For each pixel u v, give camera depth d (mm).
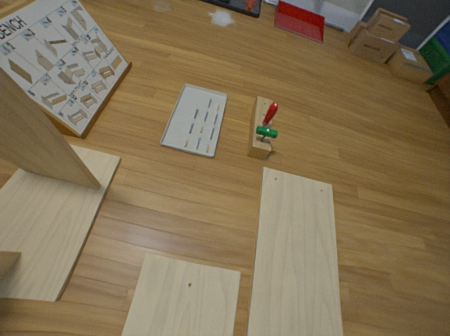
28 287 459
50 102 588
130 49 952
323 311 571
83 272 509
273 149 844
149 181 669
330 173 854
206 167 739
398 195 889
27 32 549
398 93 1354
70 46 647
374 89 1298
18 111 306
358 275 669
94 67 727
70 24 650
